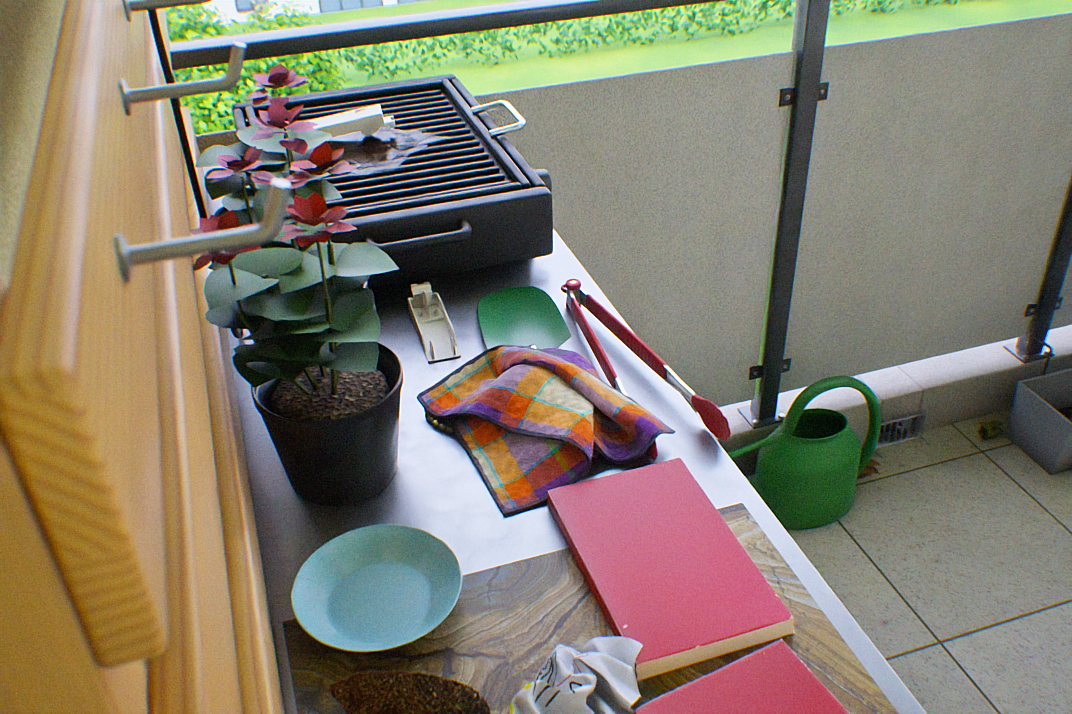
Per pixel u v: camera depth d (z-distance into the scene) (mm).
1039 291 2150
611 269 1765
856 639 681
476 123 1226
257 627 592
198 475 407
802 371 2050
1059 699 1643
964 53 1758
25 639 227
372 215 1031
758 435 2056
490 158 1164
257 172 819
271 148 842
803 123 1710
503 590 725
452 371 918
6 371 196
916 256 1980
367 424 758
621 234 1733
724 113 1670
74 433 204
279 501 810
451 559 725
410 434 876
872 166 1826
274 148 844
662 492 782
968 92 1806
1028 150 1925
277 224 314
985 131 1866
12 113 560
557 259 1126
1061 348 2256
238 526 662
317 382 793
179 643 305
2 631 224
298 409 769
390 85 1352
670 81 1607
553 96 1557
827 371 2073
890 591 1844
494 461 835
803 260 1893
